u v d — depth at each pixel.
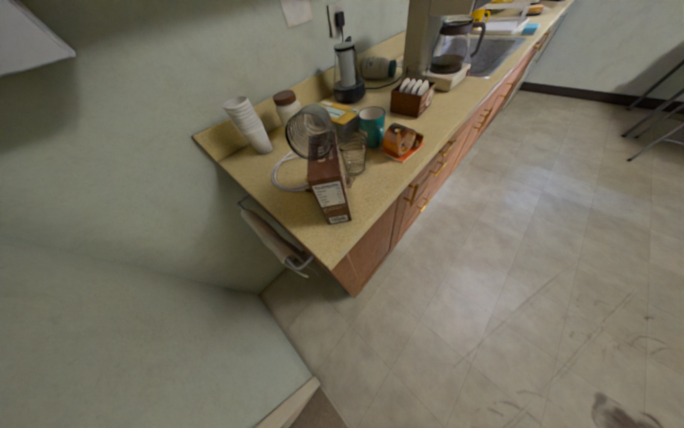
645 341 0.861
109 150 0.437
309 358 0.979
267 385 0.637
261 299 1.194
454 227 1.331
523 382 0.831
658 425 0.718
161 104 0.462
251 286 1.118
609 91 1.928
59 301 0.372
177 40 0.429
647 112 1.815
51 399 0.273
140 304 0.506
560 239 1.188
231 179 0.692
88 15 0.338
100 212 0.478
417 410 0.820
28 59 0.255
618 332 0.891
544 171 1.535
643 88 1.787
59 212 0.428
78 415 0.280
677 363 0.808
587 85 1.996
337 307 1.110
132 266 0.589
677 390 0.764
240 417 0.474
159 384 0.393
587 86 2.000
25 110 0.339
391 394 0.860
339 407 0.856
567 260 1.109
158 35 0.406
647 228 1.162
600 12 1.673
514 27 1.077
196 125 0.534
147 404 0.352
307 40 0.644
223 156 0.614
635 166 1.453
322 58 0.719
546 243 1.184
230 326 0.735
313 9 0.609
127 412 0.323
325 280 1.217
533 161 1.616
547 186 1.442
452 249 1.236
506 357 0.887
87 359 0.337
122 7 0.358
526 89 2.328
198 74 0.484
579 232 1.199
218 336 0.640
